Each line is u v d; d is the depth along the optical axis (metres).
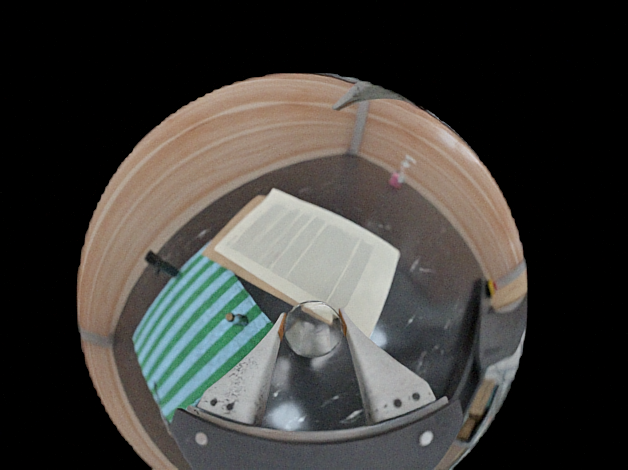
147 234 0.250
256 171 0.401
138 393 0.180
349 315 0.270
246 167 0.357
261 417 0.058
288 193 0.380
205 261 0.304
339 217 0.343
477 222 0.241
